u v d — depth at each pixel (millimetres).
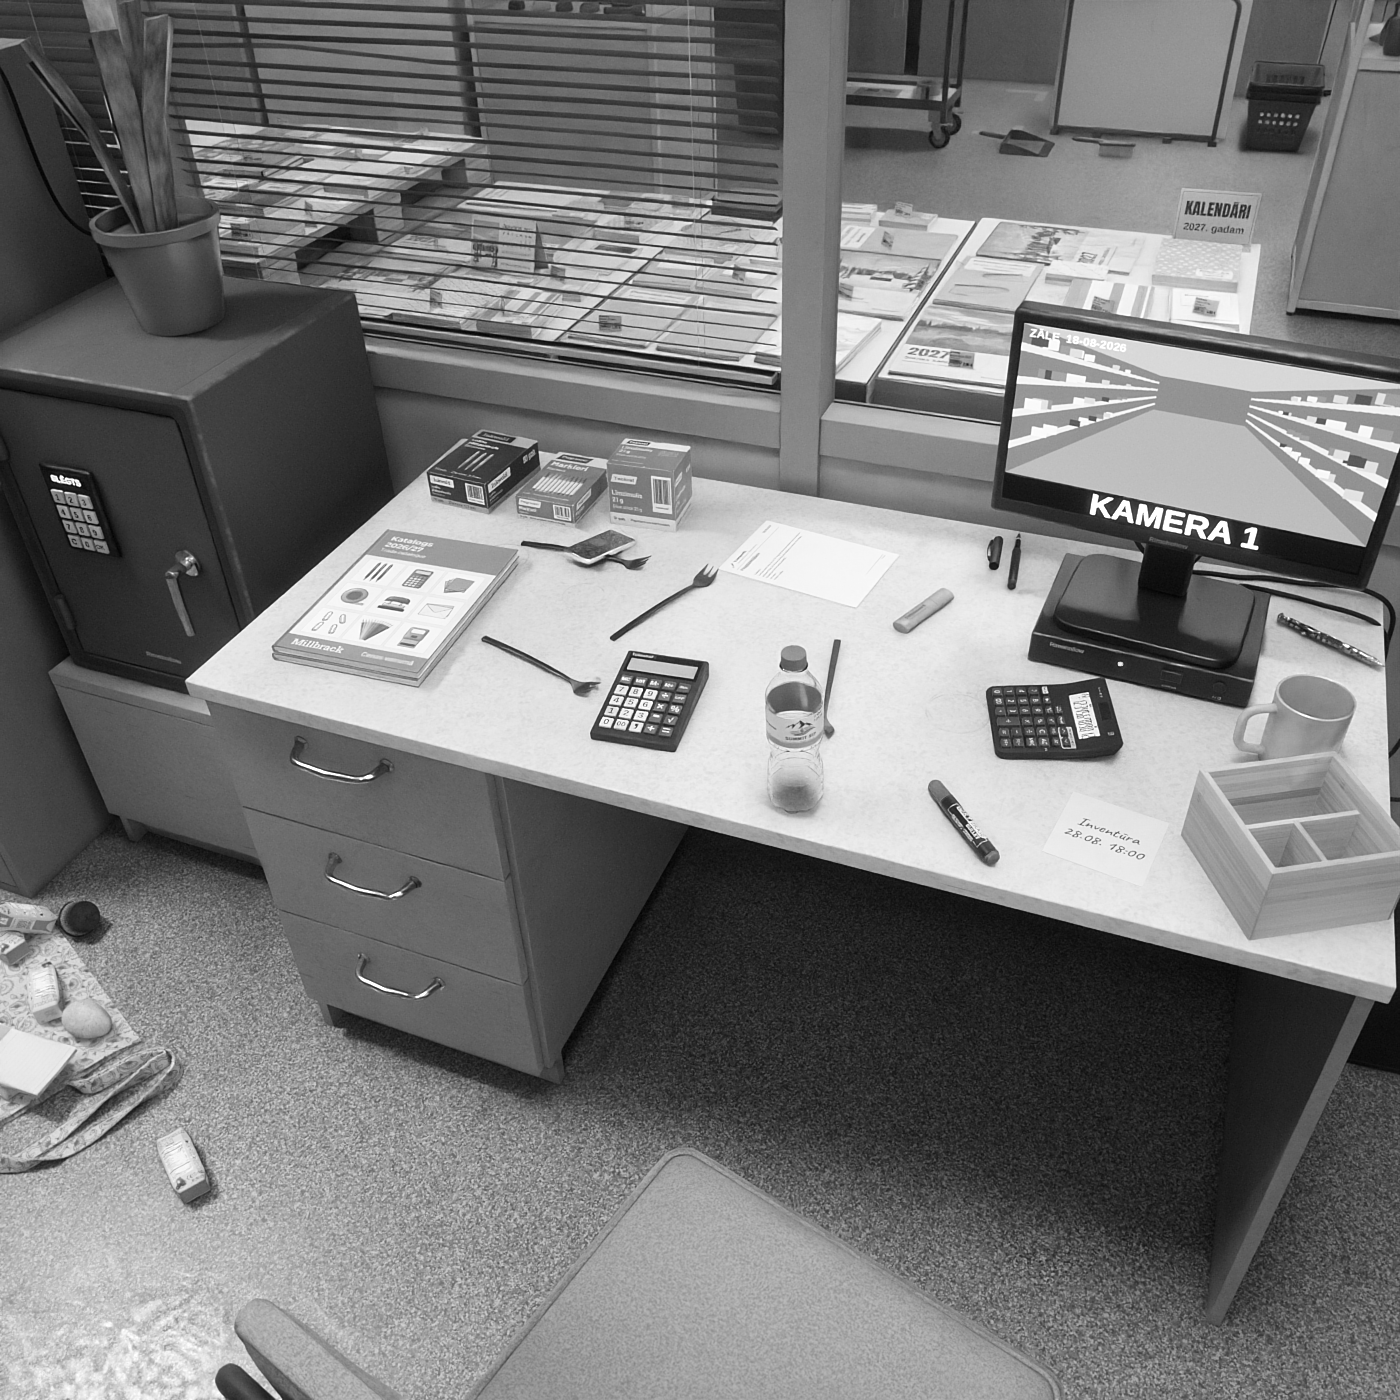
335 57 5029
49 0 1965
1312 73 5888
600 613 1701
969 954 2170
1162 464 1461
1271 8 6264
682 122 1707
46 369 1799
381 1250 1784
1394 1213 1779
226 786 2176
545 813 1693
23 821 2279
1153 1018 2054
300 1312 1717
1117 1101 1936
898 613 1680
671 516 1843
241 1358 1670
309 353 1923
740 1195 1339
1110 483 1504
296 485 1960
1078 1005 2079
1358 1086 1942
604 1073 2005
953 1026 2055
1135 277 3408
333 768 1635
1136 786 1405
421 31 4833
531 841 1669
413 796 1606
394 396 2155
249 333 1877
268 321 1912
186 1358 1672
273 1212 1834
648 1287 1253
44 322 1940
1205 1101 1931
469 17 4731
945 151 5901
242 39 5136
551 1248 1780
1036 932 2204
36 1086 1941
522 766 1463
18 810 2263
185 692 2111
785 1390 1183
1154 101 5895
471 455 1956
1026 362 1469
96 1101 1989
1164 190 5367
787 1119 1930
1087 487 1521
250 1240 1801
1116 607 1575
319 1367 786
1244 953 1224
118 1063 2015
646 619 1686
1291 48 6331
